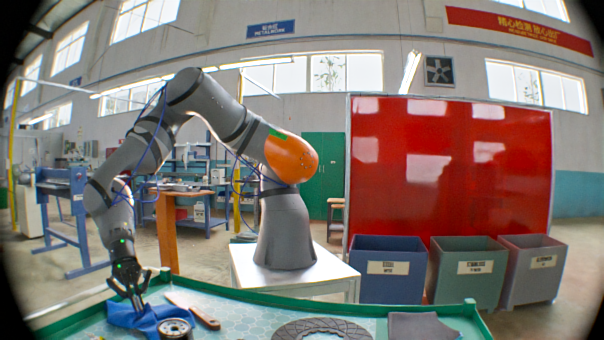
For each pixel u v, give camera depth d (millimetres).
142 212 4419
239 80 4471
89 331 409
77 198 2134
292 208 972
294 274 889
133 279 532
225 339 515
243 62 4028
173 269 1799
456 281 1831
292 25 6406
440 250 1917
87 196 543
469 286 1807
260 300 722
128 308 540
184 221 4416
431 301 1972
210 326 542
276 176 958
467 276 1811
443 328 520
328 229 4218
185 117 813
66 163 8521
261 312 654
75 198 2107
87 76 8072
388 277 1944
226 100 803
